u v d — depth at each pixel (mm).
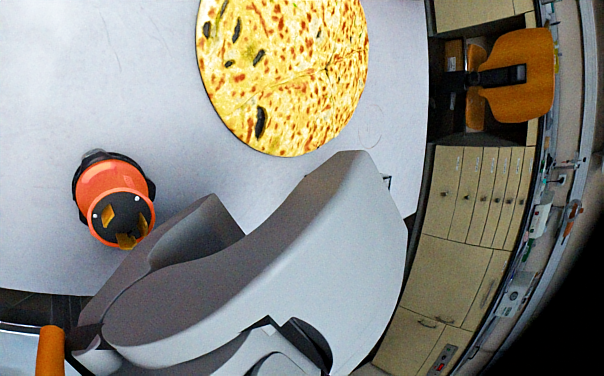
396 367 671
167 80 298
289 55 326
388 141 363
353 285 64
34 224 231
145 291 82
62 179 250
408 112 387
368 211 83
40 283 215
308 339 64
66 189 249
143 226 184
